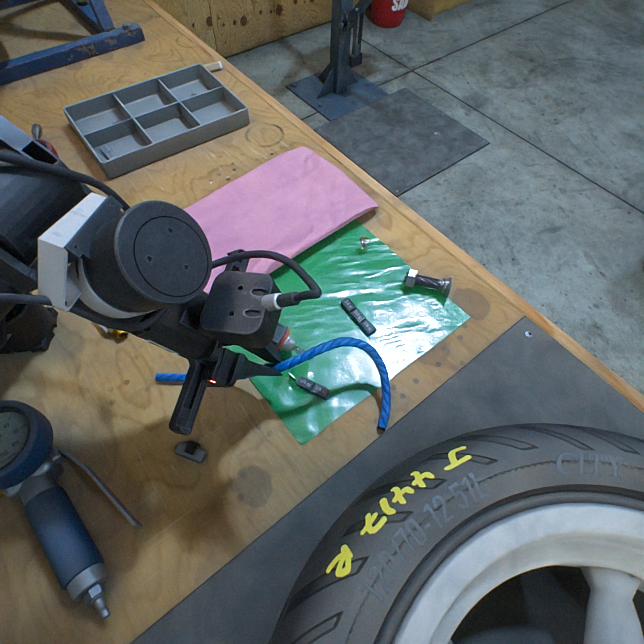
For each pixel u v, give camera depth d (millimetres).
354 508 311
